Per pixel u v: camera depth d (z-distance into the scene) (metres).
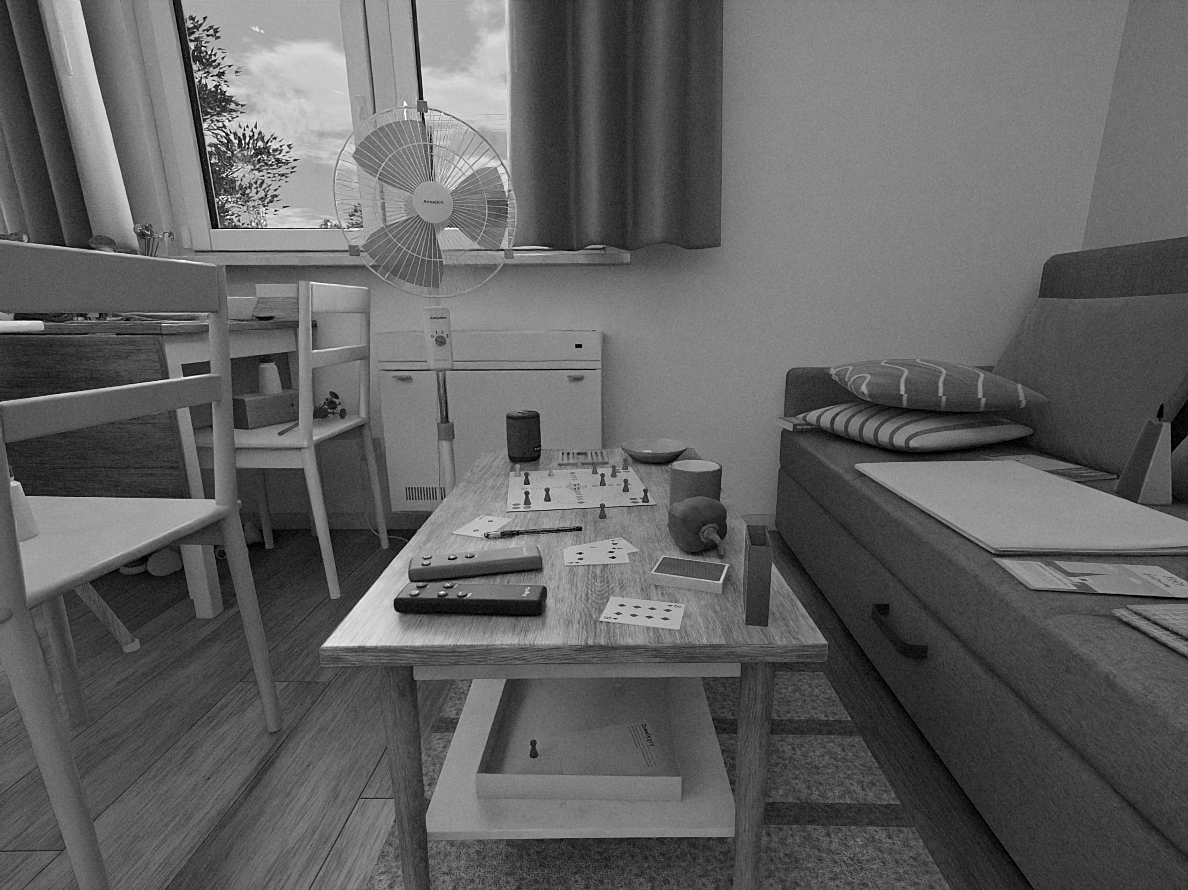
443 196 1.415
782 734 1.121
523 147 1.662
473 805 0.786
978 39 1.792
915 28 1.790
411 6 1.861
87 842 0.780
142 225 1.802
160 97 1.945
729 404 2.069
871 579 1.257
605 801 0.790
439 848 0.892
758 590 0.633
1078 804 0.699
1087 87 1.814
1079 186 1.877
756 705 0.675
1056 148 1.854
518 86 1.636
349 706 1.218
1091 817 0.680
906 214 1.909
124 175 1.957
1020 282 1.947
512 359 1.857
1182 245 1.379
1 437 0.664
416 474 1.943
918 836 0.908
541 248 2.001
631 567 0.792
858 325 1.994
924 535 1.036
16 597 0.703
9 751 1.116
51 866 0.885
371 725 1.162
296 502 2.205
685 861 0.868
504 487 1.159
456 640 0.620
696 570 0.747
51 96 1.708
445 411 1.637
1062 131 1.843
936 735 1.004
